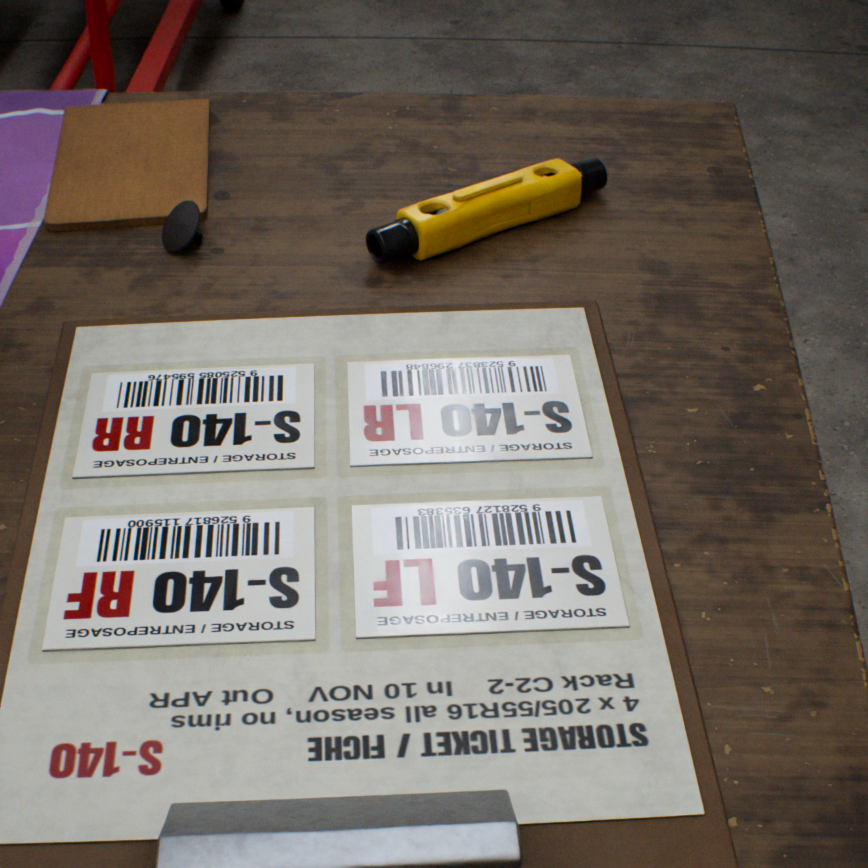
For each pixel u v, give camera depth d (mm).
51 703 499
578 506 568
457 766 479
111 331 658
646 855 453
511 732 489
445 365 635
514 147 790
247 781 474
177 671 509
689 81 2714
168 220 718
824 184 2430
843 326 2124
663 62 2774
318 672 509
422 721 492
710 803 468
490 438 598
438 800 463
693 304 678
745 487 584
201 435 601
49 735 488
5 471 594
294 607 529
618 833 460
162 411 613
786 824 466
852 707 501
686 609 535
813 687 508
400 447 594
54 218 731
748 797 474
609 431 603
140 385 626
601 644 517
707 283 691
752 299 682
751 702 503
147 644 517
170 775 476
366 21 2917
